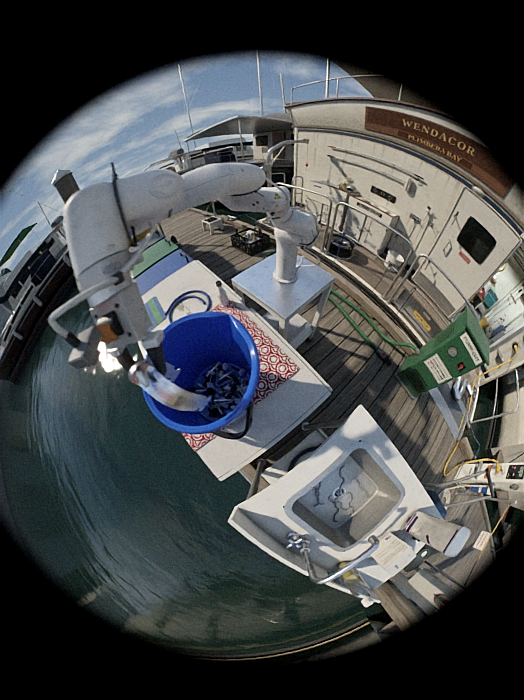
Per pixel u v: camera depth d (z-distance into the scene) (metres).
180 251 1.059
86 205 0.053
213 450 0.531
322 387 0.596
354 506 0.461
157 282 1.019
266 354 0.646
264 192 0.303
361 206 1.523
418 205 0.941
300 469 0.429
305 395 0.589
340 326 1.594
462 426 0.993
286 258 0.700
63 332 0.081
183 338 0.449
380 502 0.398
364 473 0.519
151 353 0.196
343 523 0.429
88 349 0.103
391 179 0.928
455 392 1.138
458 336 0.588
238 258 2.029
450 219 0.618
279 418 0.565
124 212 0.094
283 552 0.270
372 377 1.392
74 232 0.062
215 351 0.560
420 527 0.182
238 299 0.753
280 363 0.631
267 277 0.856
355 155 0.943
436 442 1.042
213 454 0.526
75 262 0.083
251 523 0.347
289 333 1.222
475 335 0.449
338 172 1.447
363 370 1.422
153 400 0.339
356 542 0.281
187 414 0.457
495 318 1.114
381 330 1.564
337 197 1.656
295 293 0.808
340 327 1.590
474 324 0.478
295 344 1.300
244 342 0.395
